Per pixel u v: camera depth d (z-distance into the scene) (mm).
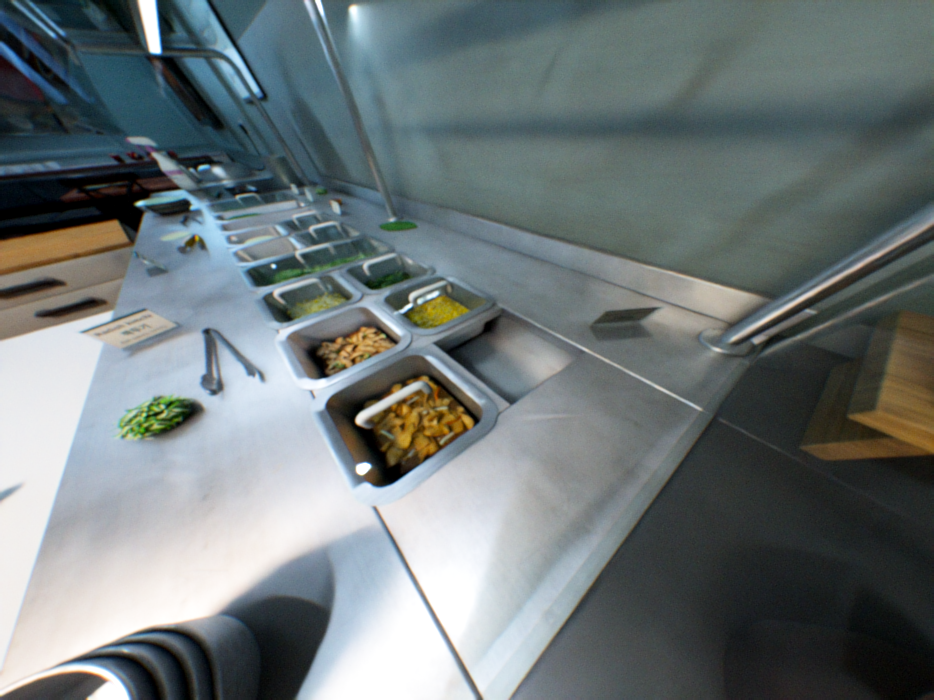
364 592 162
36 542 278
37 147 2803
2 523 293
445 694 132
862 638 112
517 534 181
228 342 361
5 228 2426
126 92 2888
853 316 265
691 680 132
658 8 223
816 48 187
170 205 919
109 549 186
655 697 129
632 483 201
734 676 124
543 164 393
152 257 626
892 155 193
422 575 167
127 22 628
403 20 398
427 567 170
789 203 245
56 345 544
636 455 217
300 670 140
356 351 382
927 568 158
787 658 110
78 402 423
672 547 171
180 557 180
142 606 163
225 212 919
